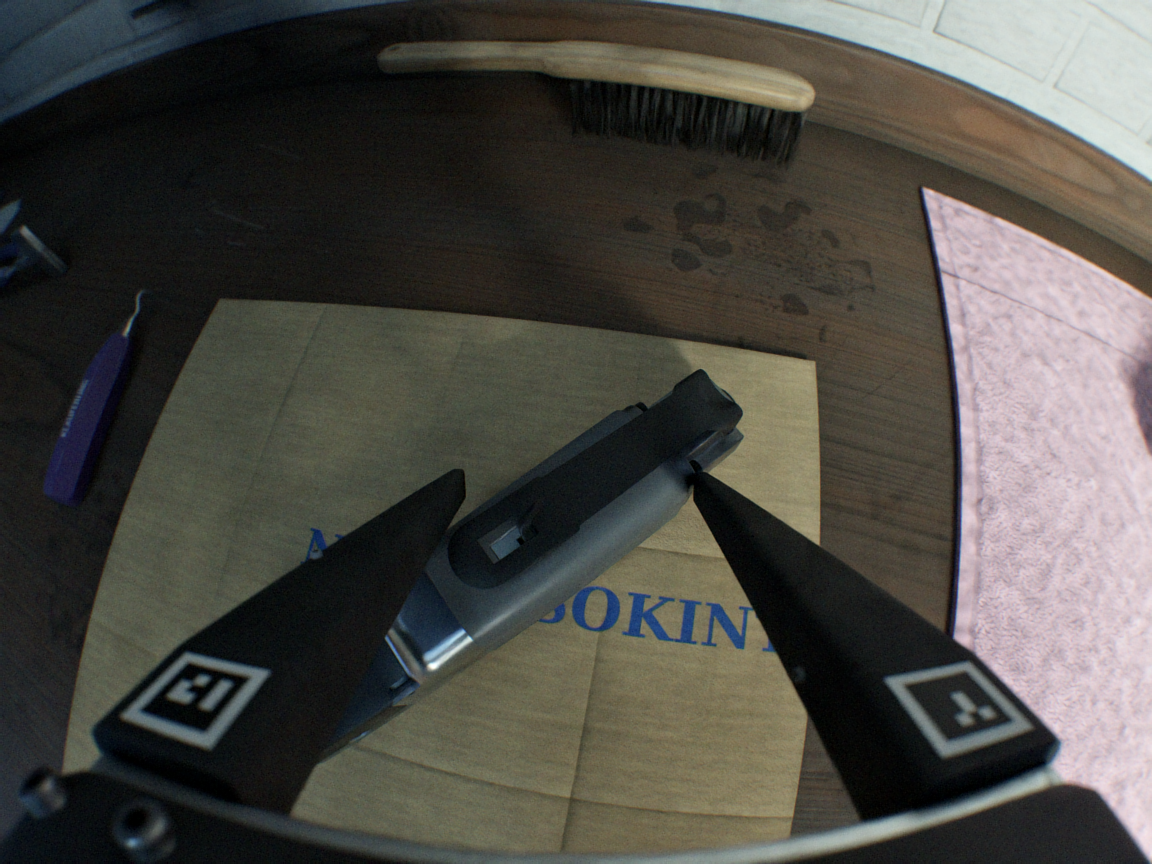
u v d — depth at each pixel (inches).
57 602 7.41
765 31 10.83
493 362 9.24
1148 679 5.86
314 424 8.83
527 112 13.13
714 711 6.68
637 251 10.56
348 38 13.21
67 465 7.94
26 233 9.98
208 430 8.85
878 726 2.09
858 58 10.58
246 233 11.57
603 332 9.45
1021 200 11.88
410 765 6.41
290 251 11.10
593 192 11.43
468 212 11.27
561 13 11.76
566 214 11.11
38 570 7.69
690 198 11.30
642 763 6.41
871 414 8.81
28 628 7.09
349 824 5.96
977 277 10.14
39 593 7.46
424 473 8.37
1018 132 10.24
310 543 7.88
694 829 5.94
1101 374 8.94
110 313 10.80
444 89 14.06
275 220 11.69
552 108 13.18
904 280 10.22
